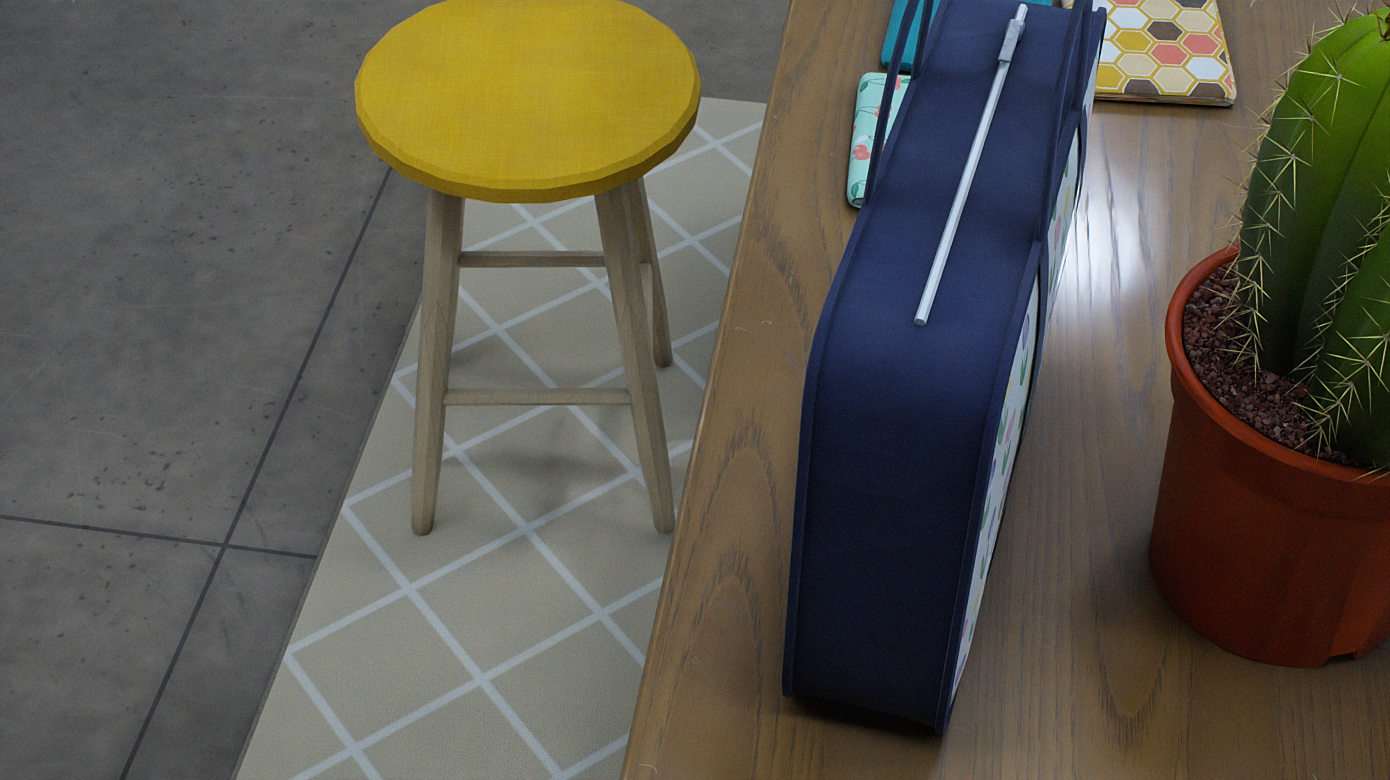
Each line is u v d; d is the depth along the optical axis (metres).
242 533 2.020
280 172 2.458
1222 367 0.890
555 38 1.829
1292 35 1.363
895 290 0.792
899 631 0.864
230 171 2.458
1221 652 0.966
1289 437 0.856
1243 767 0.917
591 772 1.808
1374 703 0.945
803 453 0.799
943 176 0.847
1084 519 1.029
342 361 2.210
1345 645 0.949
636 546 2.010
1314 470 0.843
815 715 0.934
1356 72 0.781
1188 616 0.974
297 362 2.207
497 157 1.696
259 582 1.973
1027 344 0.821
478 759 1.816
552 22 1.849
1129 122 1.285
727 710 0.935
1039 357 0.865
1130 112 1.293
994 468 0.812
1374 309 0.793
